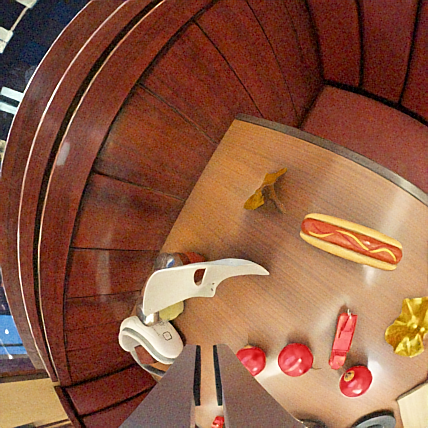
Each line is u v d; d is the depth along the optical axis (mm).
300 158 262
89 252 258
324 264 220
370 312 169
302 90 469
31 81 92
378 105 403
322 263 222
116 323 407
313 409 159
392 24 122
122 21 109
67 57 111
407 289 145
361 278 188
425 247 139
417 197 155
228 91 295
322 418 141
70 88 123
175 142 283
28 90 96
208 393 267
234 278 290
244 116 334
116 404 406
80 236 233
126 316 426
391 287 160
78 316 290
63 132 153
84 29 99
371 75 334
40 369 238
